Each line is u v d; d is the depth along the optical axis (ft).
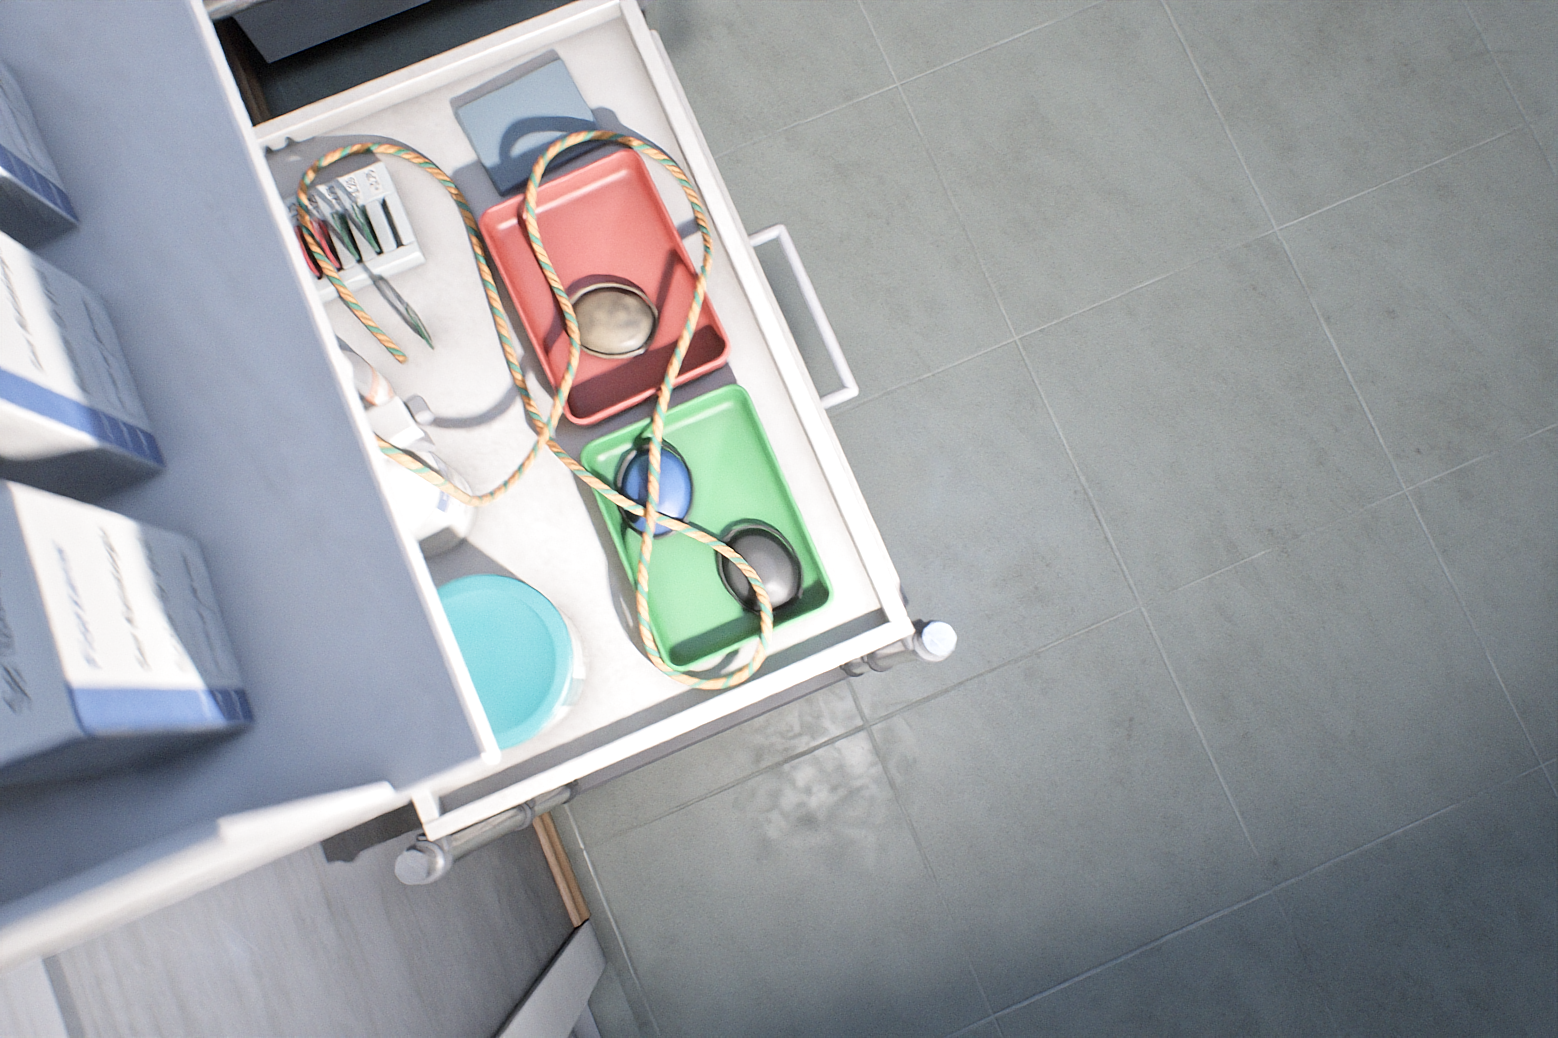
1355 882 5.544
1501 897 5.545
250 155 1.395
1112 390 5.820
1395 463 5.794
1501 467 5.799
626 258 3.072
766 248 5.885
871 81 6.001
